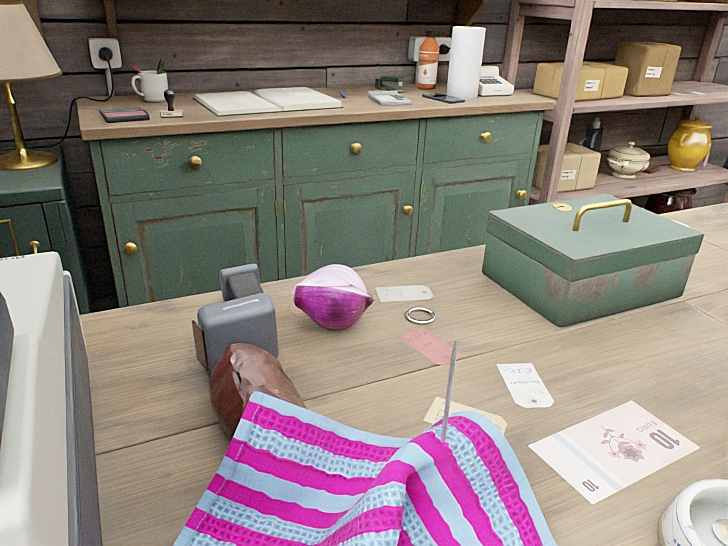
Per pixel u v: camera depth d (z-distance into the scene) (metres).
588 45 2.565
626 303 0.669
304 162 1.767
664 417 0.511
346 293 0.581
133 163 1.558
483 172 2.076
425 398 0.523
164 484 0.425
